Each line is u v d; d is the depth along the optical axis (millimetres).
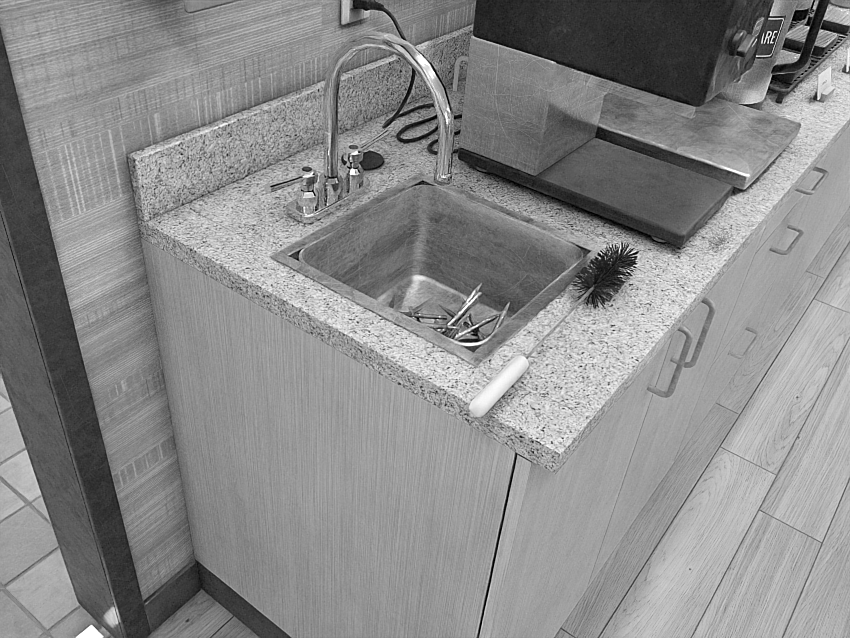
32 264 1027
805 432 2209
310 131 1341
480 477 936
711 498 1996
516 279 1263
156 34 1046
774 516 1964
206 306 1140
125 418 1303
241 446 1276
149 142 1110
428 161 1351
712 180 1289
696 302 1105
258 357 1118
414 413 957
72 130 1006
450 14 1565
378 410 1000
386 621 1249
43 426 1254
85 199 1065
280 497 1275
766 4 1090
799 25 1948
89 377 1203
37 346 1107
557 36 1122
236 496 1375
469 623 1101
